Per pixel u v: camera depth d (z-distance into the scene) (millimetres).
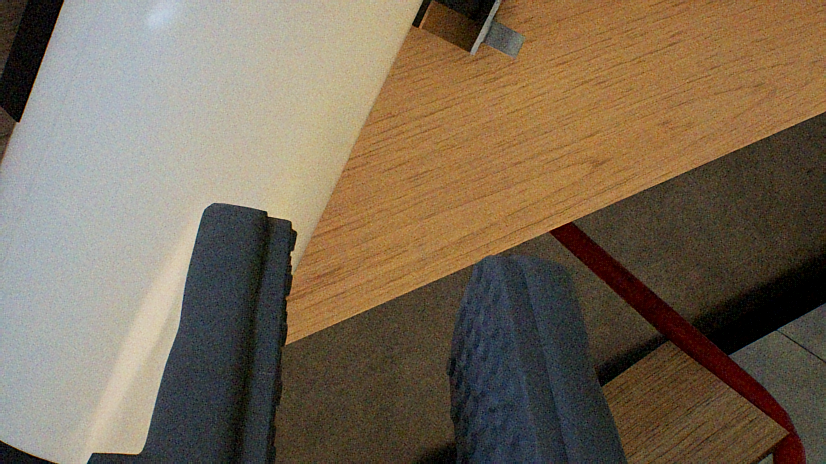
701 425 613
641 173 465
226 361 84
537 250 1548
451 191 405
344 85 239
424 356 1533
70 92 228
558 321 102
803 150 1806
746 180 1757
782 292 2032
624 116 438
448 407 1631
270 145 233
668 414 628
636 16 411
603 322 1744
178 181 228
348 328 1413
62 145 230
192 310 90
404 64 360
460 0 314
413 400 1573
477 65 379
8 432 247
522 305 103
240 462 76
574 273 1629
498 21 373
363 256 397
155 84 220
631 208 1622
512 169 418
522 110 403
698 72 450
